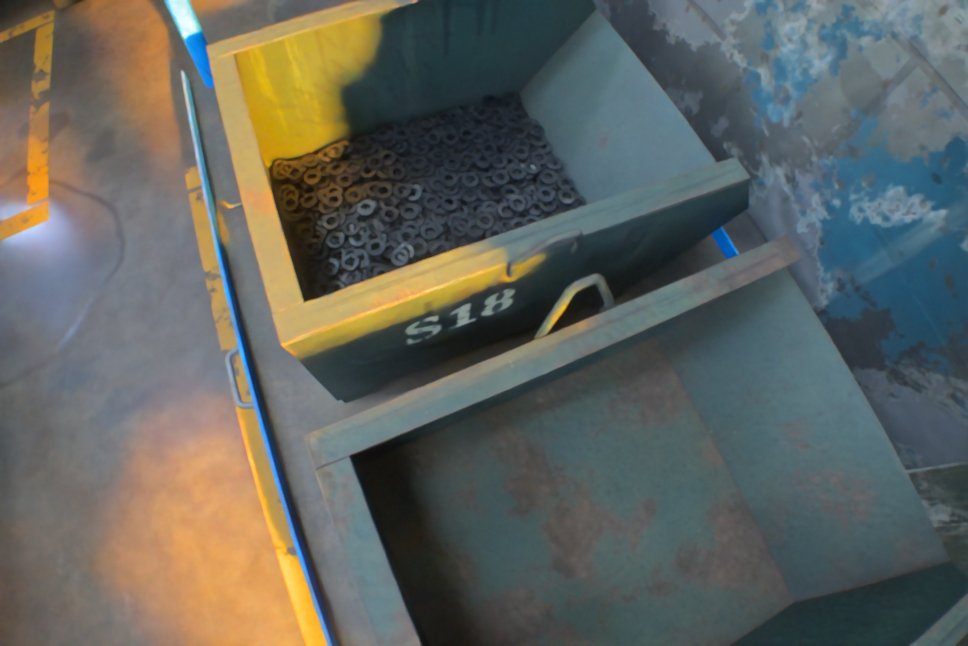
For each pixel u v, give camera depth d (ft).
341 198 1.698
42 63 3.254
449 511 1.425
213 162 1.942
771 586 1.349
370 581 0.834
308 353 1.101
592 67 1.740
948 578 0.980
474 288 1.139
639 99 1.623
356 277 1.646
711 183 1.151
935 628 0.791
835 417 1.254
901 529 1.130
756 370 1.406
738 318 1.437
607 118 1.715
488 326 1.447
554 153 1.885
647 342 1.623
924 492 2.125
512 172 1.763
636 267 1.496
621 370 1.587
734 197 1.267
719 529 1.412
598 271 1.384
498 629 1.311
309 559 1.432
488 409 1.535
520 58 1.812
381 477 1.456
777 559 1.369
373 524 0.869
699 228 1.392
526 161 1.779
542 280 1.270
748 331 1.418
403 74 1.678
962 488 1.907
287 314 1.008
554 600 1.341
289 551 2.143
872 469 1.186
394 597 0.825
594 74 1.737
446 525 1.411
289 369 1.641
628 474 1.470
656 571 1.369
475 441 1.499
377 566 0.843
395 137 1.802
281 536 2.165
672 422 1.529
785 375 1.347
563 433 1.512
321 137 1.798
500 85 1.909
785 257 1.083
